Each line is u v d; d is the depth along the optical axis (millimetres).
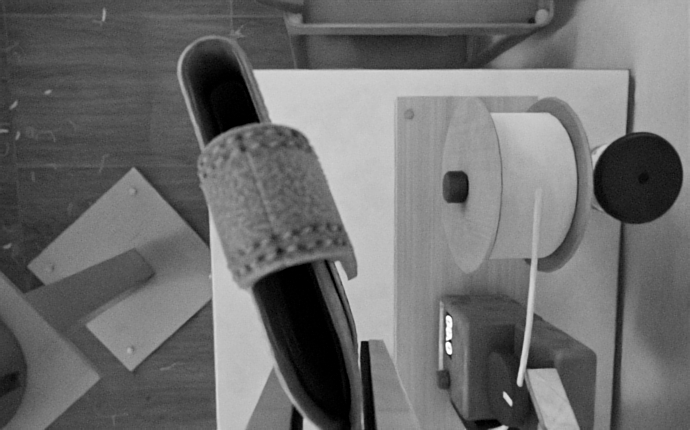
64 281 1003
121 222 1383
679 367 463
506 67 872
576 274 537
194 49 90
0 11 1321
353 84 504
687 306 452
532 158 337
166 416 1460
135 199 1378
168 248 1396
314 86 503
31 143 1361
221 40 90
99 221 1379
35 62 1339
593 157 438
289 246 70
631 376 535
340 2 630
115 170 1379
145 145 1376
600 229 533
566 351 353
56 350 698
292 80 501
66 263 1387
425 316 521
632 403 534
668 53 473
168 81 1361
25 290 1402
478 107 357
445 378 475
